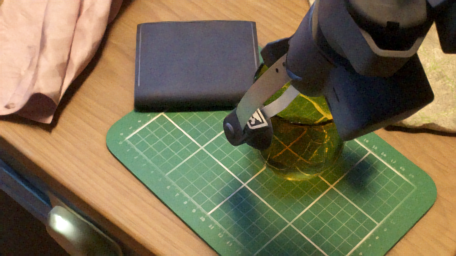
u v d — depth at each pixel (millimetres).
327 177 617
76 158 627
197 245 580
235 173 618
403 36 289
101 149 634
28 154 630
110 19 721
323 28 330
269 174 618
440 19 296
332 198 605
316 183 613
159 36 686
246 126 509
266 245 577
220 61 669
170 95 645
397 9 280
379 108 342
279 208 598
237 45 681
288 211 596
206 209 596
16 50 697
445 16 289
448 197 612
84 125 649
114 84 678
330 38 328
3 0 745
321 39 347
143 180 611
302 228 587
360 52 298
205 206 598
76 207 687
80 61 655
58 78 636
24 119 651
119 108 661
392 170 623
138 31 691
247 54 675
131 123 647
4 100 658
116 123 646
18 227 1222
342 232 586
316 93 408
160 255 575
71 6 677
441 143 646
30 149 632
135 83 653
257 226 587
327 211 597
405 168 624
